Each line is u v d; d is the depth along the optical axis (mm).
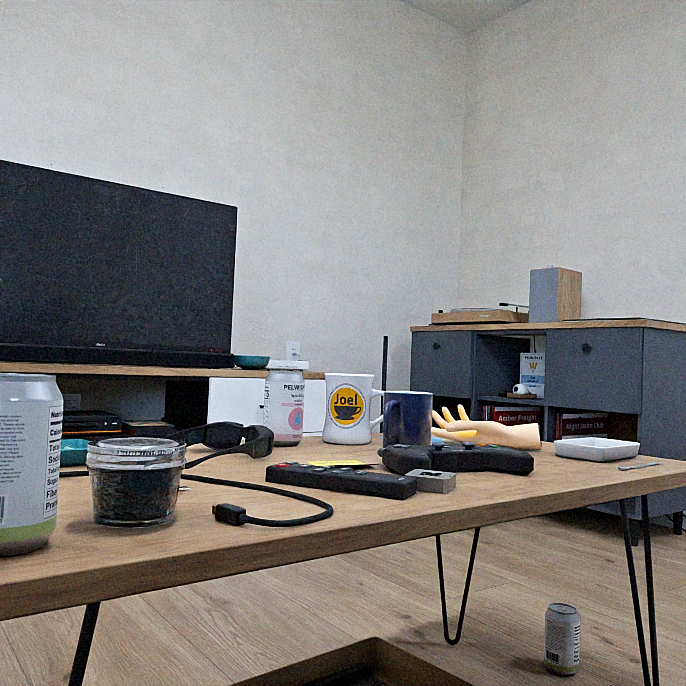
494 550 2093
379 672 1223
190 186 2580
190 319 2337
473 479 810
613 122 2816
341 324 3030
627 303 2717
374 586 1707
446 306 3451
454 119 3494
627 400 2211
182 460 542
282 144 2840
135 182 2447
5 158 2182
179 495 646
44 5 2258
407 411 1013
